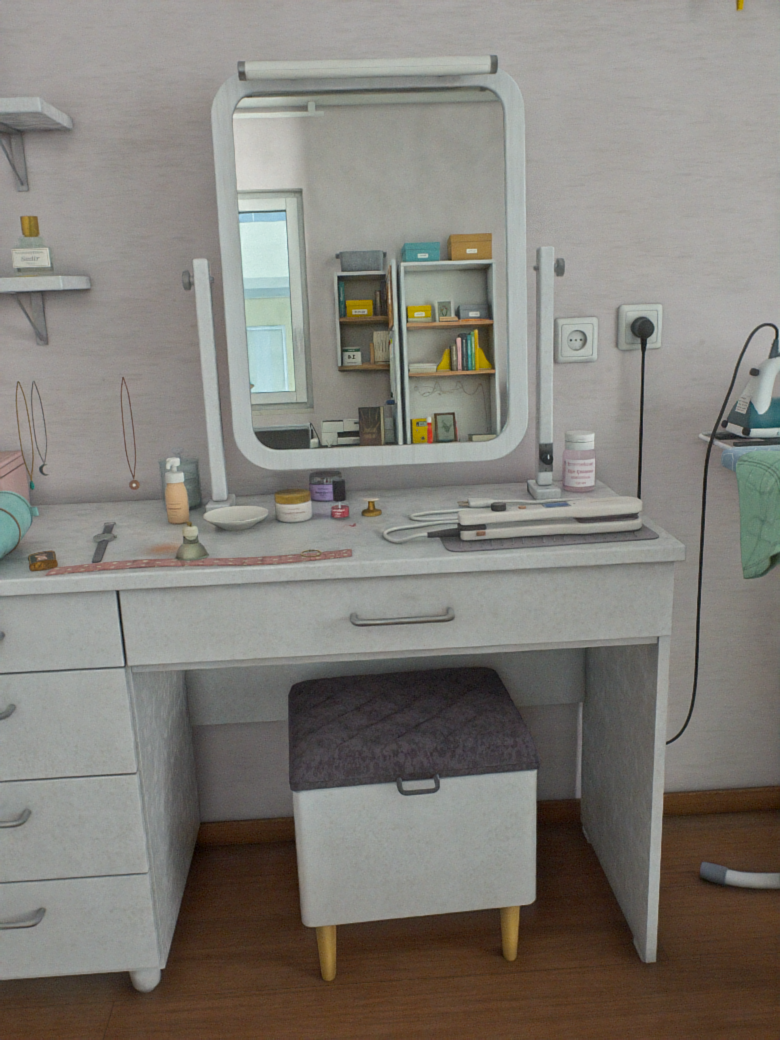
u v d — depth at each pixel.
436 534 1.412
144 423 1.760
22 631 1.355
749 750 2.013
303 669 1.863
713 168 1.705
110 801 1.432
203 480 1.794
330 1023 1.499
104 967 1.506
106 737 1.405
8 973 1.498
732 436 1.705
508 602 1.389
